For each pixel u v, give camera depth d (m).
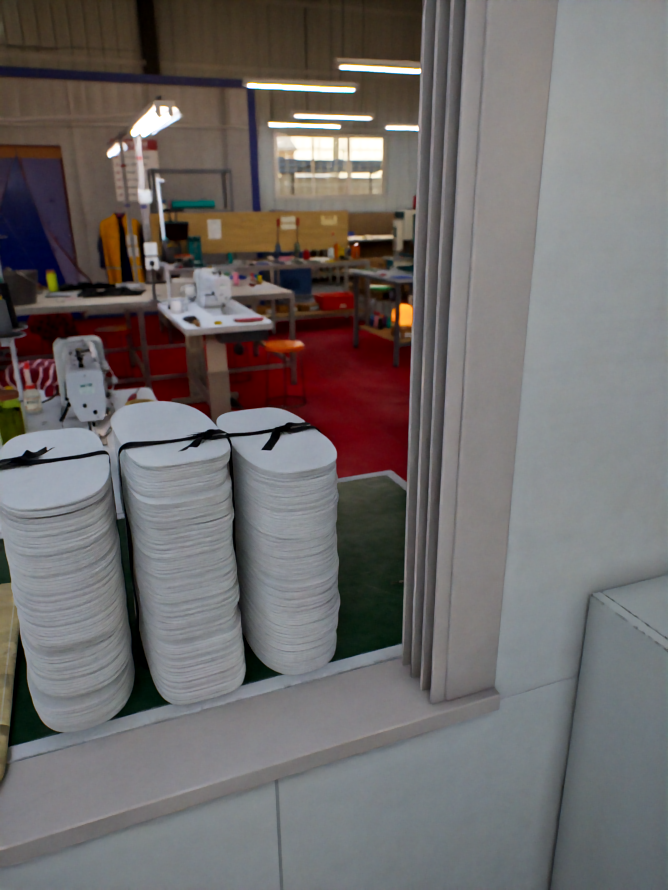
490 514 0.925
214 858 0.949
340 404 5.151
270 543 0.996
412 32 12.136
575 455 0.952
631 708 1.000
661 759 0.958
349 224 12.707
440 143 0.798
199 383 4.742
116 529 0.998
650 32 0.782
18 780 0.888
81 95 8.155
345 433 4.516
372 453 4.158
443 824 1.108
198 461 0.919
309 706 1.008
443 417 0.887
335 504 1.001
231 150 8.960
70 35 10.320
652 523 1.057
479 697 1.022
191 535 0.953
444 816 1.102
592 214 0.833
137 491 0.933
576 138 0.791
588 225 0.836
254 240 8.022
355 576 1.352
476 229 0.778
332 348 7.066
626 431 0.973
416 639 1.039
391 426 4.642
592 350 0.902
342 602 1.266
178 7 10.716
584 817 1.142
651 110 0.816
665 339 0.943
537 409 0.901
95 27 10.409
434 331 0.876
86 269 8.786
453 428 0.861
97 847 0.870
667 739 0.942
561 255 0.836
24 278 4.789
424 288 0.887
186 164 8.816
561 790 1.196
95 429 2.267
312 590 1.017
